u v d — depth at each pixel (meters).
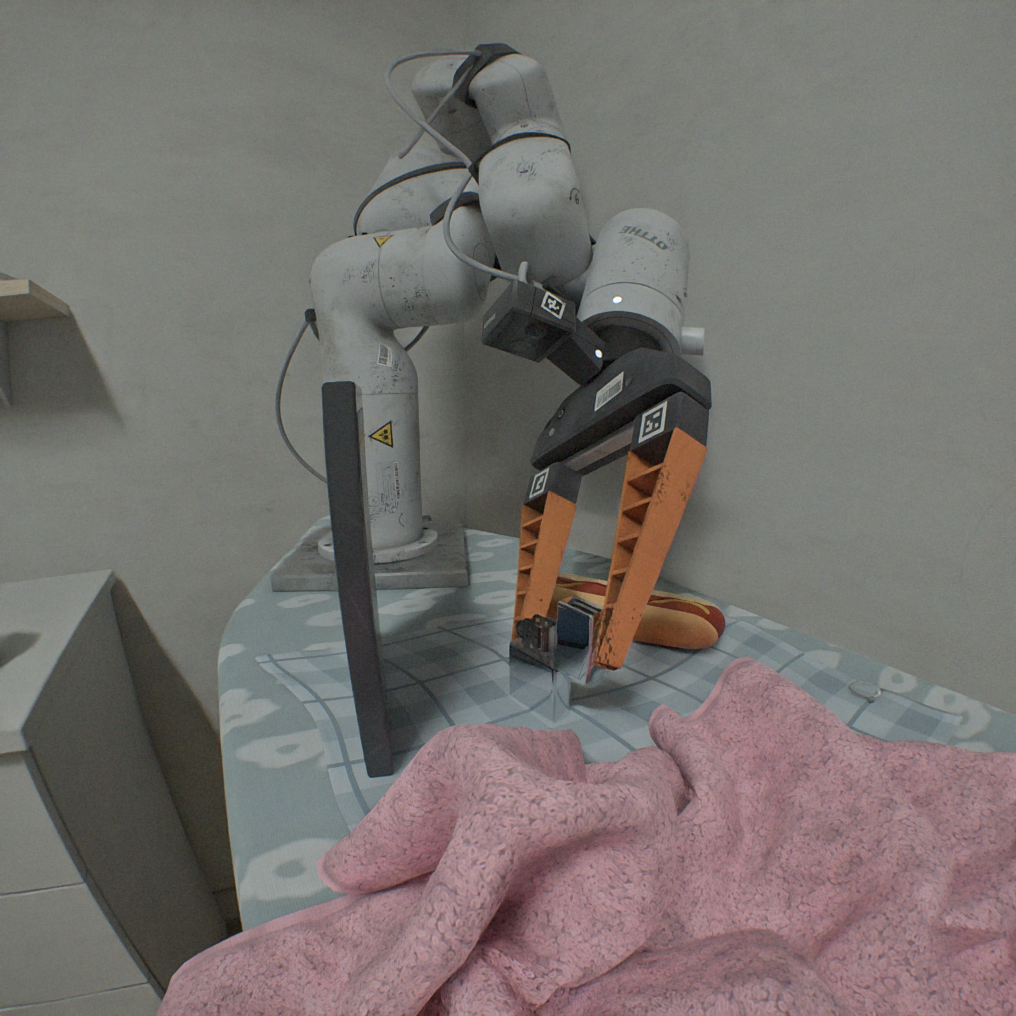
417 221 0.477
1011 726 0.207
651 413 0.256
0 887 0.291
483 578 0.485
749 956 0.081
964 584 0.285
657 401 0.262
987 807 0.122
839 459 0.365
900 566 0.328
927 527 0.307
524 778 0.101
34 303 0.475
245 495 0.773
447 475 0.947
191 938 0.578
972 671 0.280
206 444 0.728
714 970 0.079
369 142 0.747
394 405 0.469
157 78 0.554
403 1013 0.077
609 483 0.618
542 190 0.318
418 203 0.468
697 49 0.391
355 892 0.142
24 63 0.444
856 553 0.360
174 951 0.486
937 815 0.132
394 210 0.475
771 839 0.151
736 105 0.375
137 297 0.629
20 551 0.600
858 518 0.356
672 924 0.133
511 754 0.111
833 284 0.343
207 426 0.723
